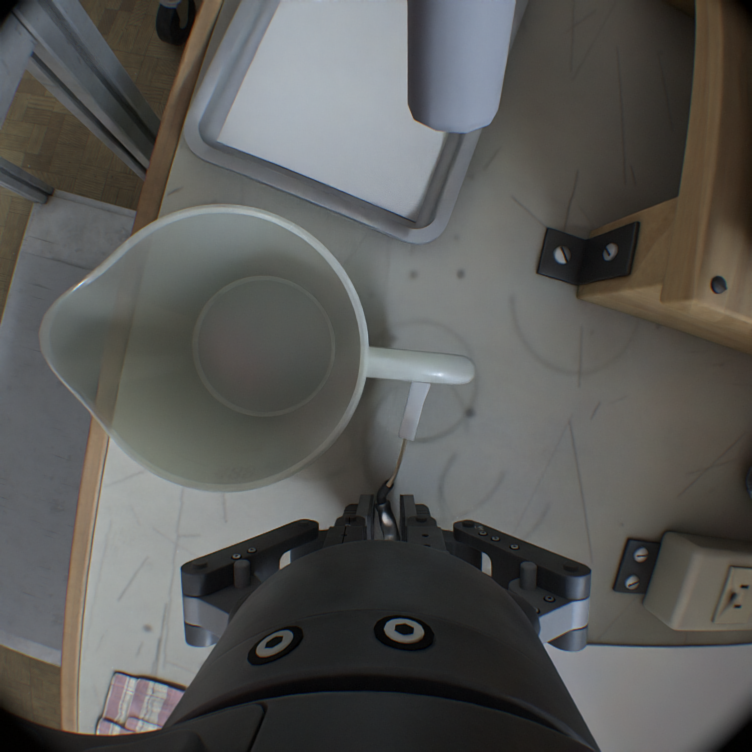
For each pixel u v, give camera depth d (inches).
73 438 31.12
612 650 10.11
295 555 6.61
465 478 9.42
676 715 10.63
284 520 8.92
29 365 30.39
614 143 9.53
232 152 8.30
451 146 8.86
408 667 2.00
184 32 39.30
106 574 8.46
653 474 10.09
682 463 10.20
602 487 9.91
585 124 9.41
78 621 8.41
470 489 9.45
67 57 9.43
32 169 38.35
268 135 8.33
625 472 9.97
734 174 6.07
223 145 8.27
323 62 8.40
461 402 9.32
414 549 3.48
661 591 9.67
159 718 8.64
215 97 7.89
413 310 9.07
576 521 9.86
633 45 9.50
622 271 7.92
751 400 10.44
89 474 8.33
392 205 8.74
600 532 9.97
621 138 9.55
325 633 2.31
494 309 9.32
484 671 2.10
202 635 5.03
